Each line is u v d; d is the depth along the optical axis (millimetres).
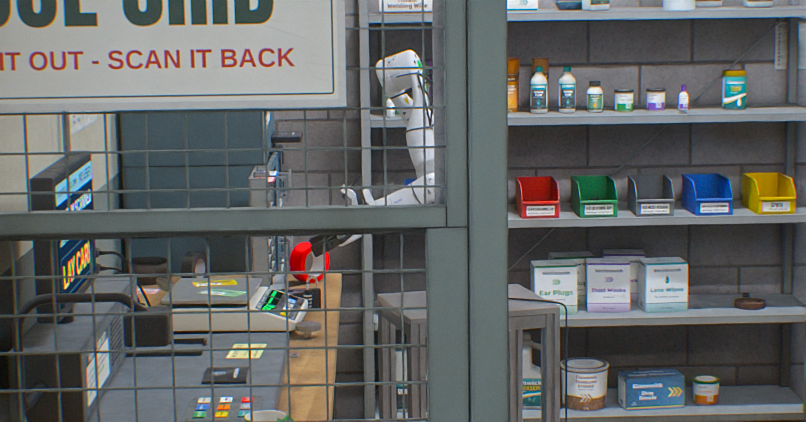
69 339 3151
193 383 3385
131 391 3329
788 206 5951
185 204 4760
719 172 6319
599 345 6418
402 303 2121
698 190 6171
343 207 2063
